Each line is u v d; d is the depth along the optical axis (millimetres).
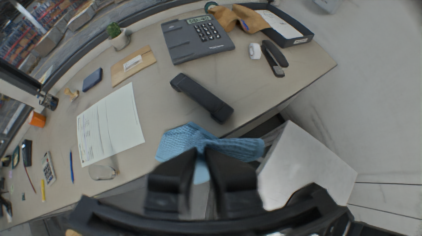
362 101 379
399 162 192
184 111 351
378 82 254
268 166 350
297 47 446
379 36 162
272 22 491
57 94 397
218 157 101
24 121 287
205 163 134
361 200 431
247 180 67
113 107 357
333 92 560
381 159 301
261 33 464
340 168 327
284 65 336
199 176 239
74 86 402
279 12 500
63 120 345
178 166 82
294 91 371
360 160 459
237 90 370
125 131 333
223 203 67
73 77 425
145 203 53
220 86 374
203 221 52
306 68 407
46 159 261
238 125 338
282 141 373
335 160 340
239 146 141
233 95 365
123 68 405
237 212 53
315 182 321
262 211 52
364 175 425
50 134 321
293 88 375
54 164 276
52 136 318
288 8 482
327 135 737
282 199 313
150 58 413
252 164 1150
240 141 145
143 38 465
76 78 419
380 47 181
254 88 372
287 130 383
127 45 457
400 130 190
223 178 68
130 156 311
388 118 246
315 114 791
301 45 454
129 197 1020
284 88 374
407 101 143
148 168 303
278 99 362
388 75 196
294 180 331
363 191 423
